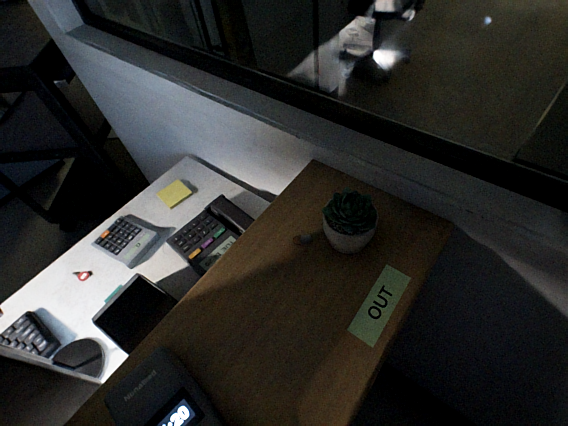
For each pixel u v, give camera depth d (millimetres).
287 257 514
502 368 799
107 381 423
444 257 634
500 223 484
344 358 420
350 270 493
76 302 751
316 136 623
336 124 640
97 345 682
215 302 477
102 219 2045
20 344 678
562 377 675
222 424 364
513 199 504
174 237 802
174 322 464
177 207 901
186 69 805
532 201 499
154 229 861
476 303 676
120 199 1877
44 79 1181
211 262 726
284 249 523
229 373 419
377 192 581
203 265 724
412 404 1344
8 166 2042
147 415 358
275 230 546
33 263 1883
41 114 1618
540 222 476
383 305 457
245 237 542
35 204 1719
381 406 1347
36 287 781
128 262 779
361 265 497
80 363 662
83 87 1744
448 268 651
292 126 646
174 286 758
